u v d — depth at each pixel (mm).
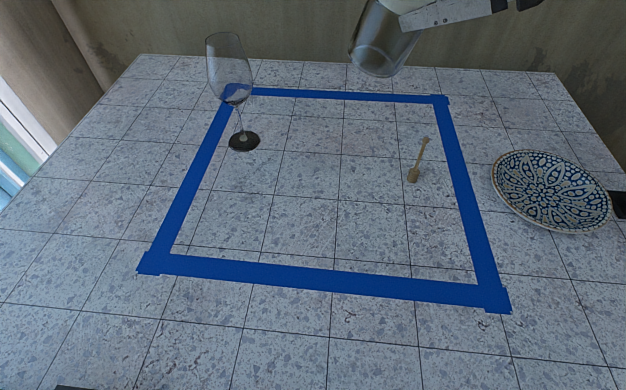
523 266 523
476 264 526
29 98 987
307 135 733
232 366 433
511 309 479
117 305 487
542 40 938
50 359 440
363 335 457
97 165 676
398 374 426
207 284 507
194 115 782
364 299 490
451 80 873
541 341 451
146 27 1057
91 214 596
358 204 606
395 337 455
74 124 1160
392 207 601
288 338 455
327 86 858
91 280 513
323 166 670
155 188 635
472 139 720
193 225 578
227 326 466
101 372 430
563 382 419
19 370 432
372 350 445
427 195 619
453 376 424
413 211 595
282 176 653
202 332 461
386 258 534
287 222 581
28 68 976
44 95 1035
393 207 601
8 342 455
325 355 441
